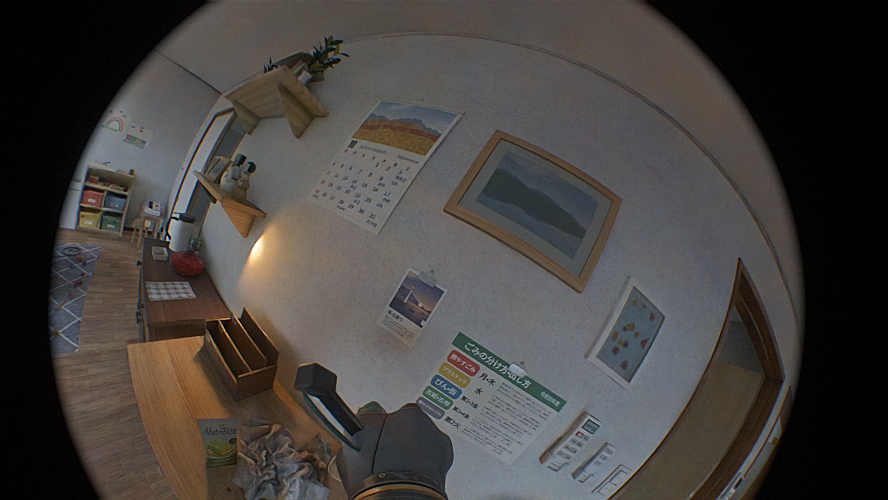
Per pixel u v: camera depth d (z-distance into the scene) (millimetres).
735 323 413
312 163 508
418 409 140
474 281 407
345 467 106
